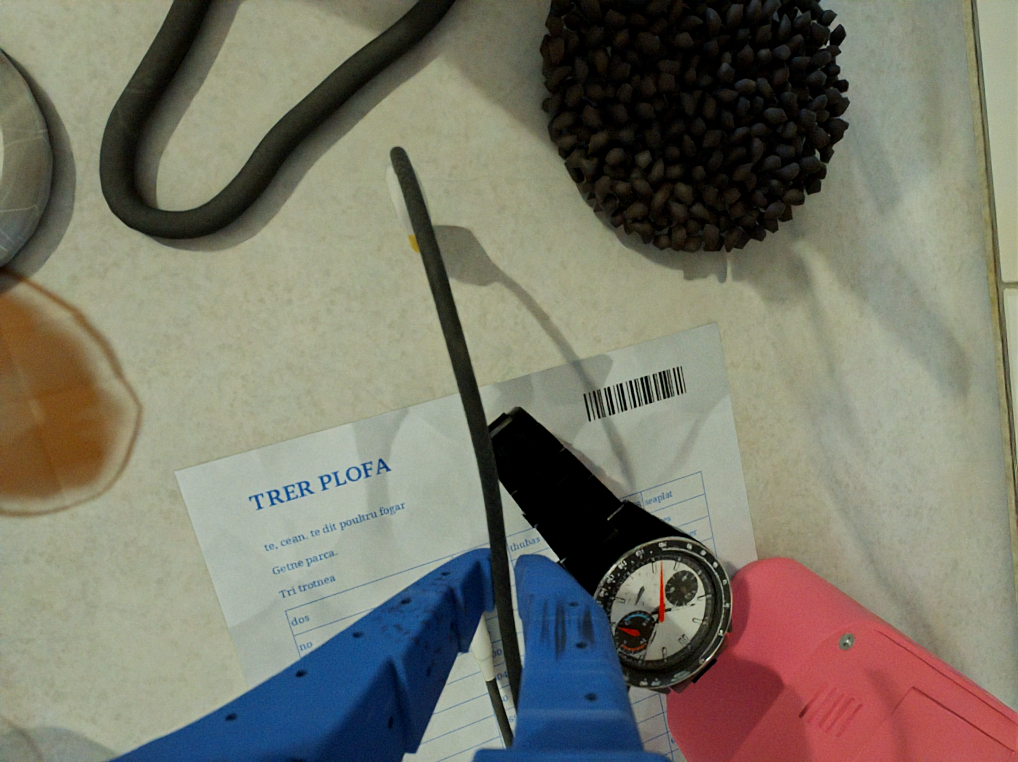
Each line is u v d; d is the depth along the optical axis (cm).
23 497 14.6
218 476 15.6
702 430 19.2
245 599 16.2
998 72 19.4
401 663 8.1
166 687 15.9
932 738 17.4
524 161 16.8
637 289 18.1
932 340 21.2
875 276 20.2
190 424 15.4
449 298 9.0
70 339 14.5
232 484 15.8
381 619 9.0
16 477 14.5
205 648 16.1
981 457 22.4
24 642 15.0
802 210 19.2
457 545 17.5
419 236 9.2
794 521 20.5
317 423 16.2
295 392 15.9
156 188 14.6
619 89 15.6
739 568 20.1
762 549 20.3
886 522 21.6
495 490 10.0
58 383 14.5
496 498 10.1
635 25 15.9
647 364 18.4
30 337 14.2
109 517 15.1
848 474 20.9
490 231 16.8
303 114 14.6
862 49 19.1
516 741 6.4
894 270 20.4
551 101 15.4
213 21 14.5
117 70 14.1
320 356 16.0
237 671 16.4
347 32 15.3
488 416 17.3
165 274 14.8
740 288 19.0
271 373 15.7
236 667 16.3
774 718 16.1
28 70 13.7
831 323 20.0
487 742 18.5
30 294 14.2
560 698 7.1
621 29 16.3
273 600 16.4
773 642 16.8
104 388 14.8
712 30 15.9
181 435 15.3
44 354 14.3
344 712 7.0
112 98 14.1
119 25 14.0
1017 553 23.6
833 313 20.0
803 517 20.6
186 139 14.6
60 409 14.5
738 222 17.2
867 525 21.3
